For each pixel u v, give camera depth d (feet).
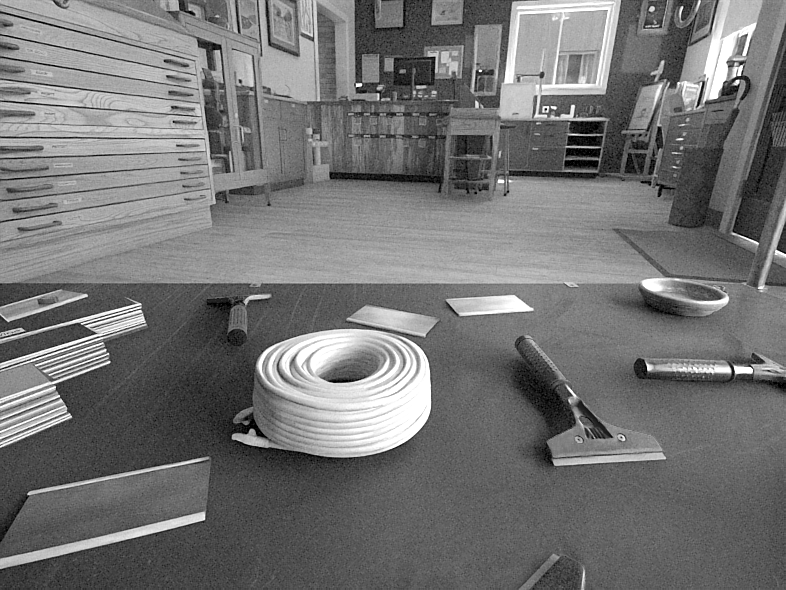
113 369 1.660
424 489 1.117
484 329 2.059
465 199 12.934
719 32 16.810
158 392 1.517
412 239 7.736
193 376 1.620
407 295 2.486
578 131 21.604
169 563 0.916
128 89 6.267
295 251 6.800
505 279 5.612
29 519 1.004
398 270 5.917
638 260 6.608
